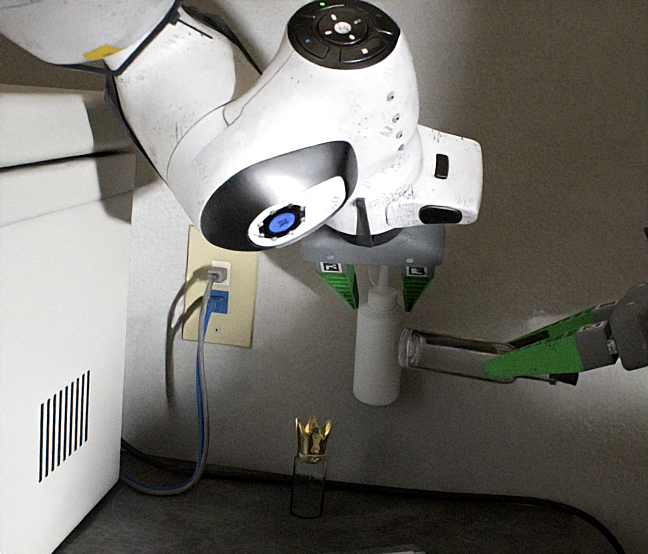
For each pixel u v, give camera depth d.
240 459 1.042
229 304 1.014
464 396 0.998
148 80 0.691
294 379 1.021
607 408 0.979
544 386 0.985
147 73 0.691
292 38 0.644
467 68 0.951
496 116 0.953
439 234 0.841
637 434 0.978
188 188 0.665
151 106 0.689
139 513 0.906
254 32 0.975
